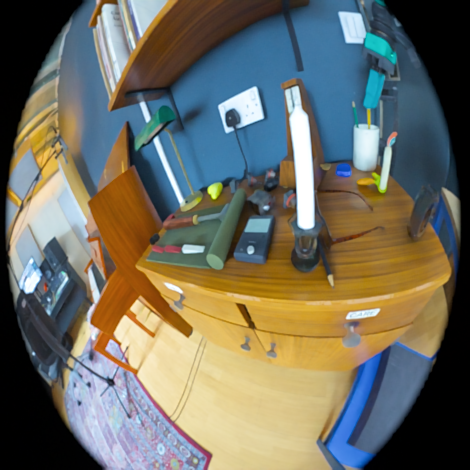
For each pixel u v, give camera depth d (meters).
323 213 0.238
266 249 0.220
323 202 0.259
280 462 0.243
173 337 0.977
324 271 0.163
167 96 0.451
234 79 0.360
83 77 0.434
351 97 0.252
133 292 0.576
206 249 0.298
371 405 0.163
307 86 0.298
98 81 0.452
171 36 0.189
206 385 0.656
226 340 0.487
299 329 0.210
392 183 0.188
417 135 0.335
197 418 0.508
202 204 0.513
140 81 0.274
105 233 0.464
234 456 0.321
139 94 0.320
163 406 0.572
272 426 0.400
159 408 0.558
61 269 1.139
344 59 0.203
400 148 0.600
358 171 0.278
